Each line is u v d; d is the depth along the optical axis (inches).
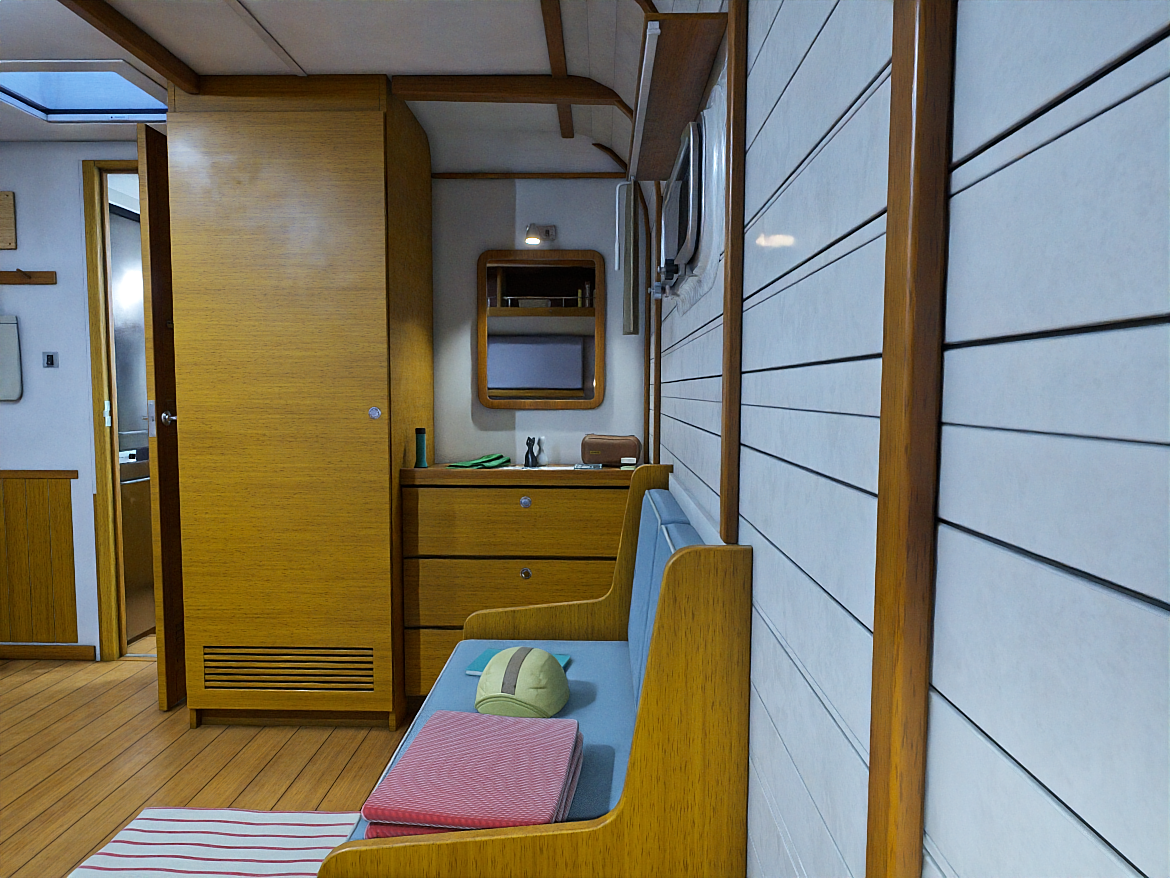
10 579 122.84
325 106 92.46
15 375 119.24
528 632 78.83
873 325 20.48
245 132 92.14
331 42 83.78
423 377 112.07
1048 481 12.42
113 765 88.95
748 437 37.86
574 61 87.85
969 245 15.14
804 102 27.64
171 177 92.75
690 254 50.67
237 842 73.52
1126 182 10.61
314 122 91.86
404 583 100.65
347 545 95.56
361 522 95.31
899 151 16.69
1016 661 13.35
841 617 23.07
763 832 33.90
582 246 116.97
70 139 116.69
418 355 108.95
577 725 52.23
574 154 115.38
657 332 94.27
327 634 96.46
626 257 75.61
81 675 116.83
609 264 117.07
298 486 95.16
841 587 23.09
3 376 119.33
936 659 16.53
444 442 119.69
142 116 108.34
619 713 60.18
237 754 91.73
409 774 45.04
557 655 72.04
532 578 100.19
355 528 95.38
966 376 15.24
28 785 84.39
